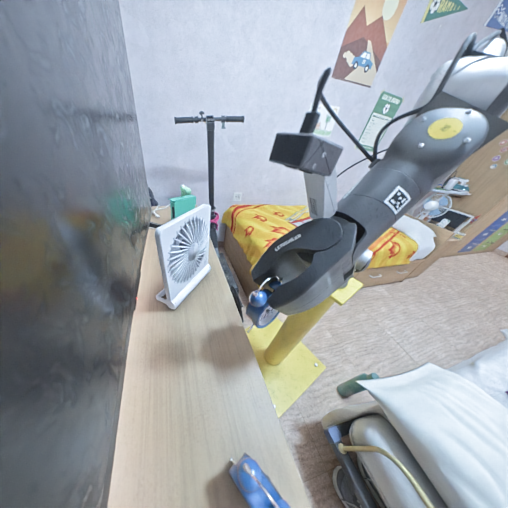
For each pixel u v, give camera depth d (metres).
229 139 1.237
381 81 1.141
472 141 0.122
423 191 0.149
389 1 0.867
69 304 0.112
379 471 0.399
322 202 0.166
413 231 1.316
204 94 1.027
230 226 1.571
